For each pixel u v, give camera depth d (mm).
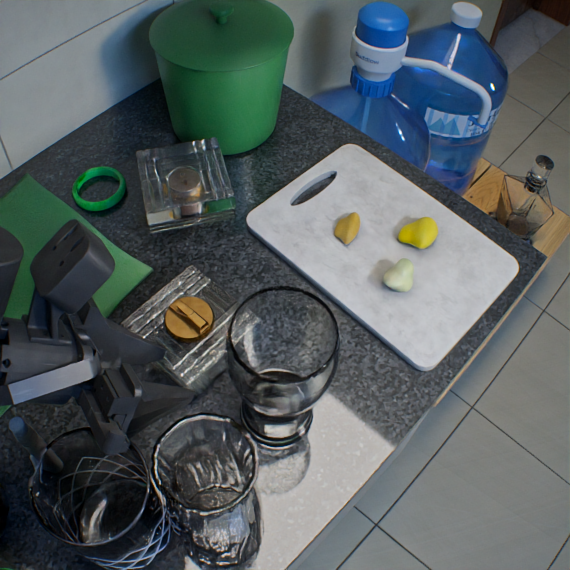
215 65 660
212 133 756
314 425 602
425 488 1422
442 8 1486
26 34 654
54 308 378
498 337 1660
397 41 932
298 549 535
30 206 732
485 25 1796
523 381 1588
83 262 362
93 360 400
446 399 1553
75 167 778
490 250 718
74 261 363
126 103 850
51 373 382
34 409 595
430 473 1443
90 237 376
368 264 698
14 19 627
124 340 480
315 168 777
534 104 2239
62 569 510
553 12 2609
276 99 762
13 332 377
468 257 711
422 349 642
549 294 1748
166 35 682
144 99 855
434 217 742
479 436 1499
